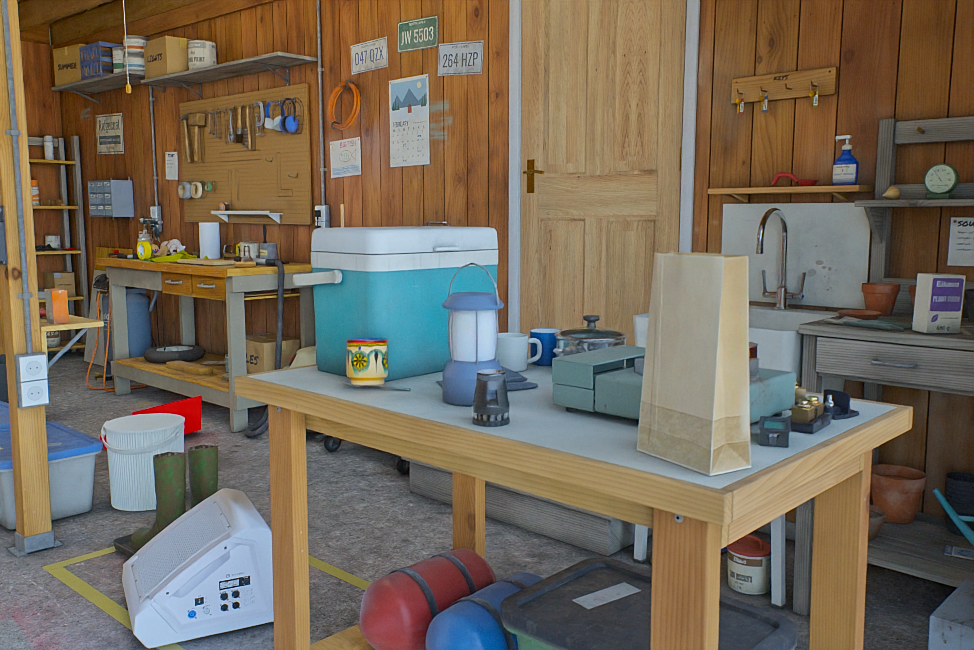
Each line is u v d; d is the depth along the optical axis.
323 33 4.864
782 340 2.558
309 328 5.097
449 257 1.927
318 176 5.015
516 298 4.042
